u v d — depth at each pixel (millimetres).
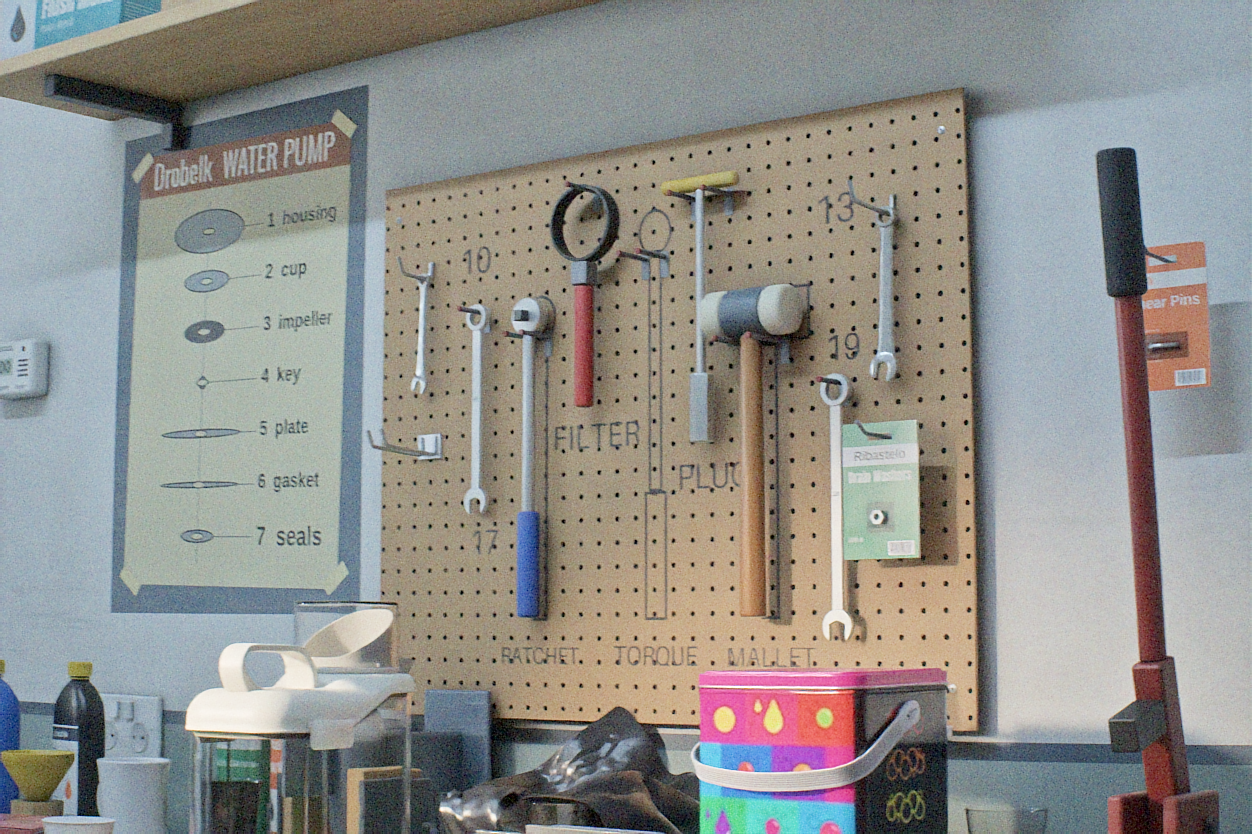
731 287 2246
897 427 2050
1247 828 1838
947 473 2055
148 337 2885
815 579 2136
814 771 1696
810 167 2201
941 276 2086
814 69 2240
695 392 2218
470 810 2030
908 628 2061
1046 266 2040
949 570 2040
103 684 2863
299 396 2678
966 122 2115
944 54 2141
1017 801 1987
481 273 2475
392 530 2516
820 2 2246
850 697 1706
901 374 2102
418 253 2544
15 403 3066
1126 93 2006
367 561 2569
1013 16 2095
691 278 2281
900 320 2110
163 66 2703
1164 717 1566
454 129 2564
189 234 2855
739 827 1754
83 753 2686
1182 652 1901
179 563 2789
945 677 1811
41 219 3079
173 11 2521
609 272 2354
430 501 2483
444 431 2482
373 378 2600
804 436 2165
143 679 2810
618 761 2220
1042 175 2054
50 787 2502
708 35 2336
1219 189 1934
